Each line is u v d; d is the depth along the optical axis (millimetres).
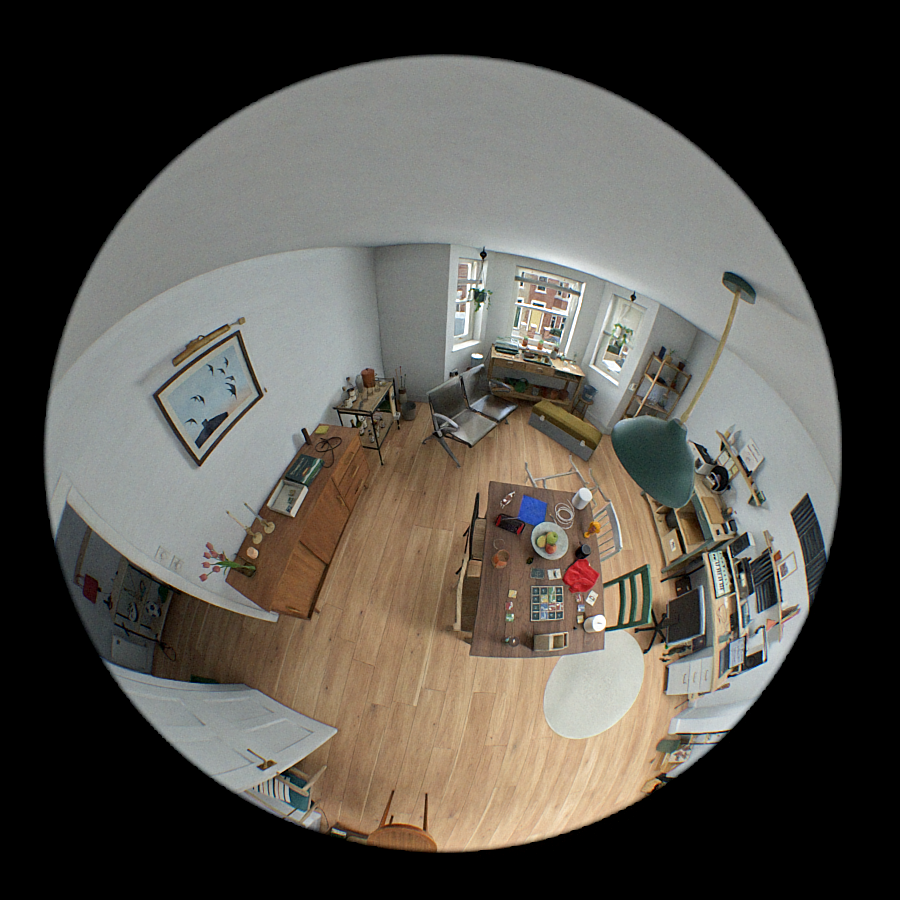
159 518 509
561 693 1040
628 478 2697
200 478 817
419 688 1166
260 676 927
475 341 3404
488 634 981
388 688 1143
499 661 1335
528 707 996
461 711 1020
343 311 1948
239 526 1132
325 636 1386
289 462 1669
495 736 816
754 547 623
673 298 876
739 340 468
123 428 289
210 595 758
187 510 712
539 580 1191
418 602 1700
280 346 1301
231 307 771
